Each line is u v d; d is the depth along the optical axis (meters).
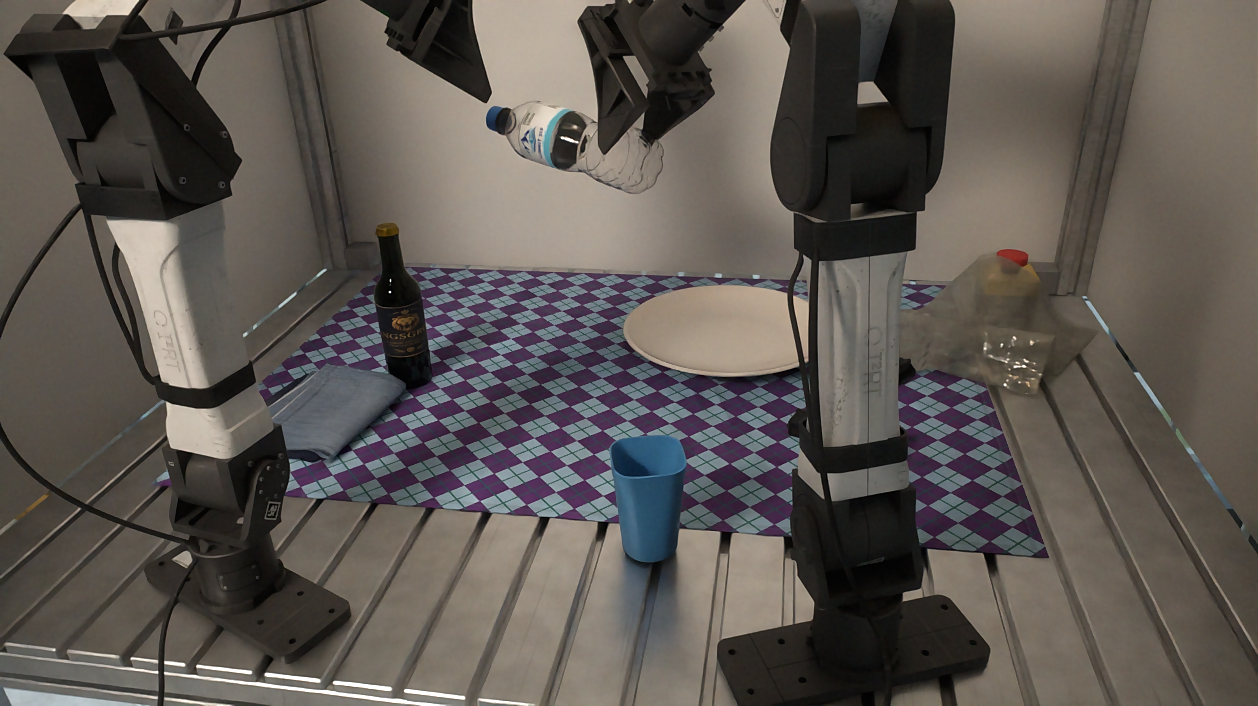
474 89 0.839
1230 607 0.733
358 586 0.789
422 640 0.740
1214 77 0.924
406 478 0.932
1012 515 0.845
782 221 1.344
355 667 0.706
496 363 1.154
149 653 0.726
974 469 0.913
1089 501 0.861
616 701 0.667
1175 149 1.008
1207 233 0.922
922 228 1.313
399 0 0.781
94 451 0.994
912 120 0.546
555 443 0.982
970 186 1.274
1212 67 0.929
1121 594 0.749
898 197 0.575
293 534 0.867
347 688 0.693
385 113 1.373
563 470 0.935
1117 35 1.121
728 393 1.066
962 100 1.224
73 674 0.744
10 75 0.863
